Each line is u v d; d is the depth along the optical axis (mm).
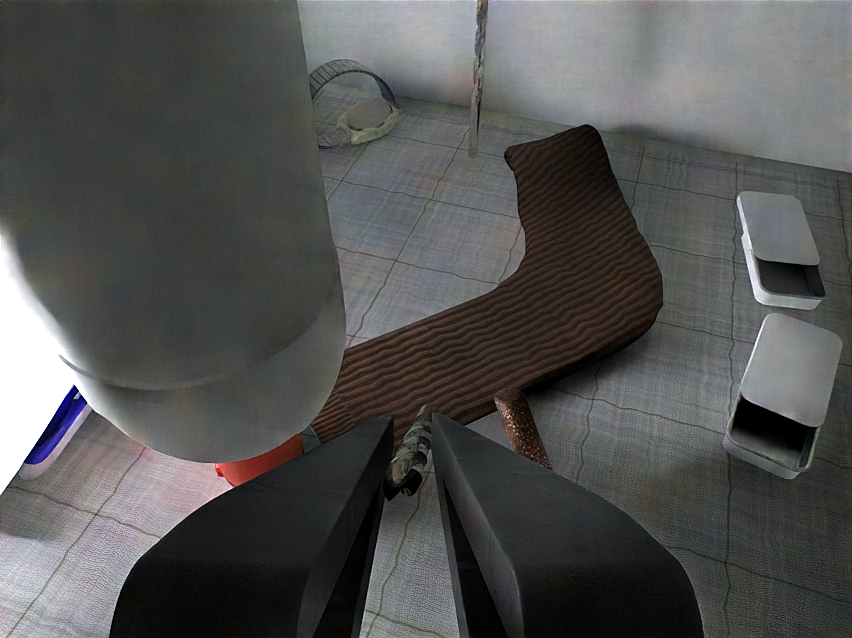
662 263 342
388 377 283
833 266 341
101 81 101
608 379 289
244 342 154
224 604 67
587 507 88
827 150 401
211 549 74
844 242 354
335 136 417
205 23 105
